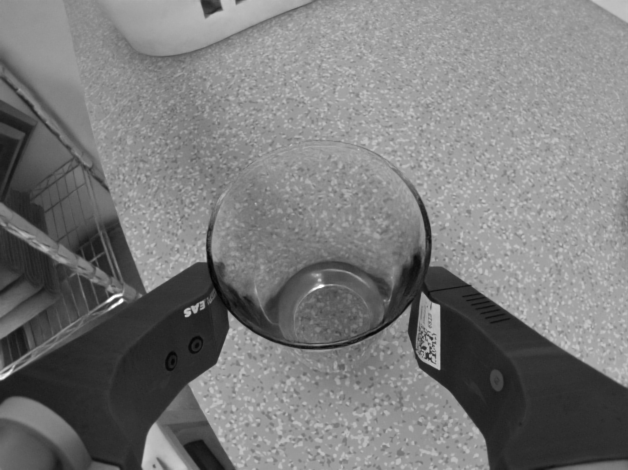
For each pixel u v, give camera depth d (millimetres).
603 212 258
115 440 53
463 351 94
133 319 88
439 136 295
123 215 288
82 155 759
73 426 54
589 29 352
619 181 268
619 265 240
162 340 90
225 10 329
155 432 605
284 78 333
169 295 100
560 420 57
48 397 59
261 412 224
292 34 360
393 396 222
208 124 318
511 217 263
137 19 299
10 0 456
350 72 330
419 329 111
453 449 205
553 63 328
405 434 212
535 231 257
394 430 214
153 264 269
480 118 301
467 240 259
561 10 367
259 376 233
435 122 301
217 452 870
